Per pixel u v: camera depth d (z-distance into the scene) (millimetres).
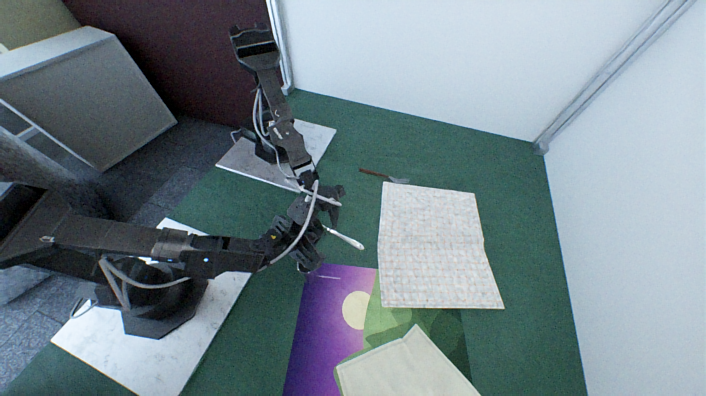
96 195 1654
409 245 700
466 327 583
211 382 516
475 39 781
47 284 1361
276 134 516
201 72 1773
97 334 556
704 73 482
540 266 676
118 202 1698
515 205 799
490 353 552
